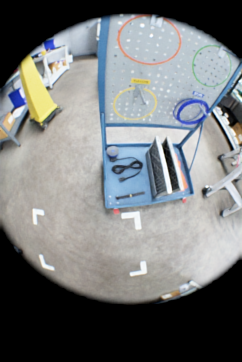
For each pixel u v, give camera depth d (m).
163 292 0.471
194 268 0.620
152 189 0.811
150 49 0.273
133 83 0.431
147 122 0.692
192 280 0.533
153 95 0.502
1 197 0.596
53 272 0.435
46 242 0.587
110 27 0.170
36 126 1.079
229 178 0.738
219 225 0.863
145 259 0.680
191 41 0.207
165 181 0.634
